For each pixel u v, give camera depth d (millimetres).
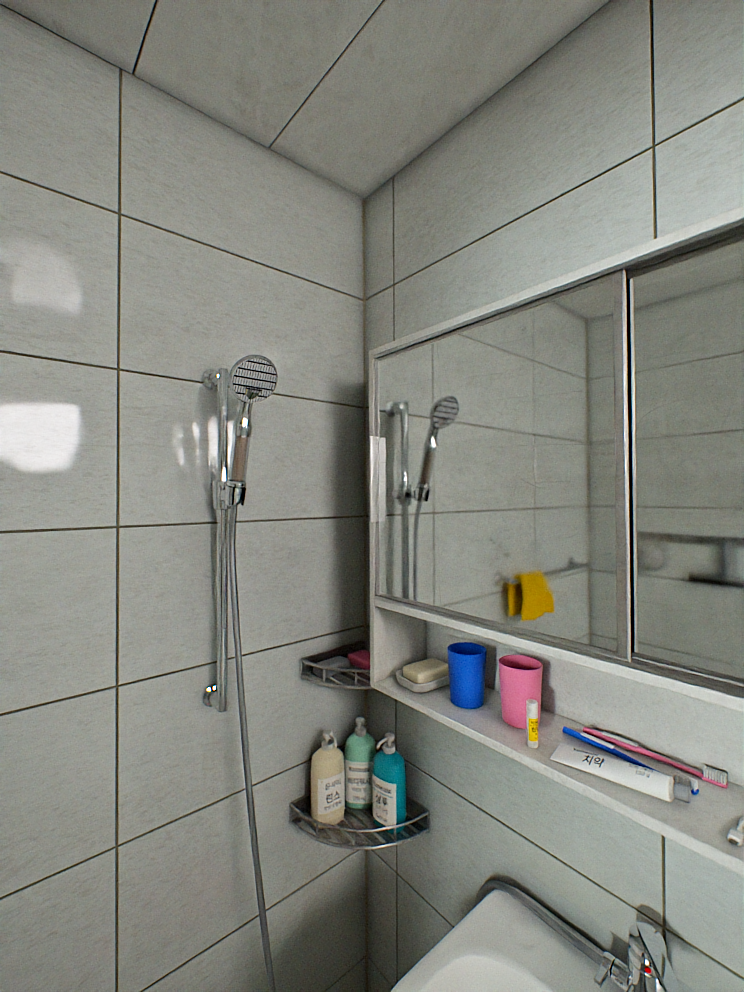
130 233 865
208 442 957
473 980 729
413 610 854
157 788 882
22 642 750
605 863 740
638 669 554
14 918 738
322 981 1122
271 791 1040
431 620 818
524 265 862
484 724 764
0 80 741
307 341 1121
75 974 790
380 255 1190
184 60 841
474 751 945
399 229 1134
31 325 764
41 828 763
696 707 640
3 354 740
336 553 1169
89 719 810
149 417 883
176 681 908
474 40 806
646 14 700
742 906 603
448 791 998
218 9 752
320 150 1064
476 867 939
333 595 1161
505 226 896
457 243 989
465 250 972
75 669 798
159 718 886
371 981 1199
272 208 1063
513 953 735
